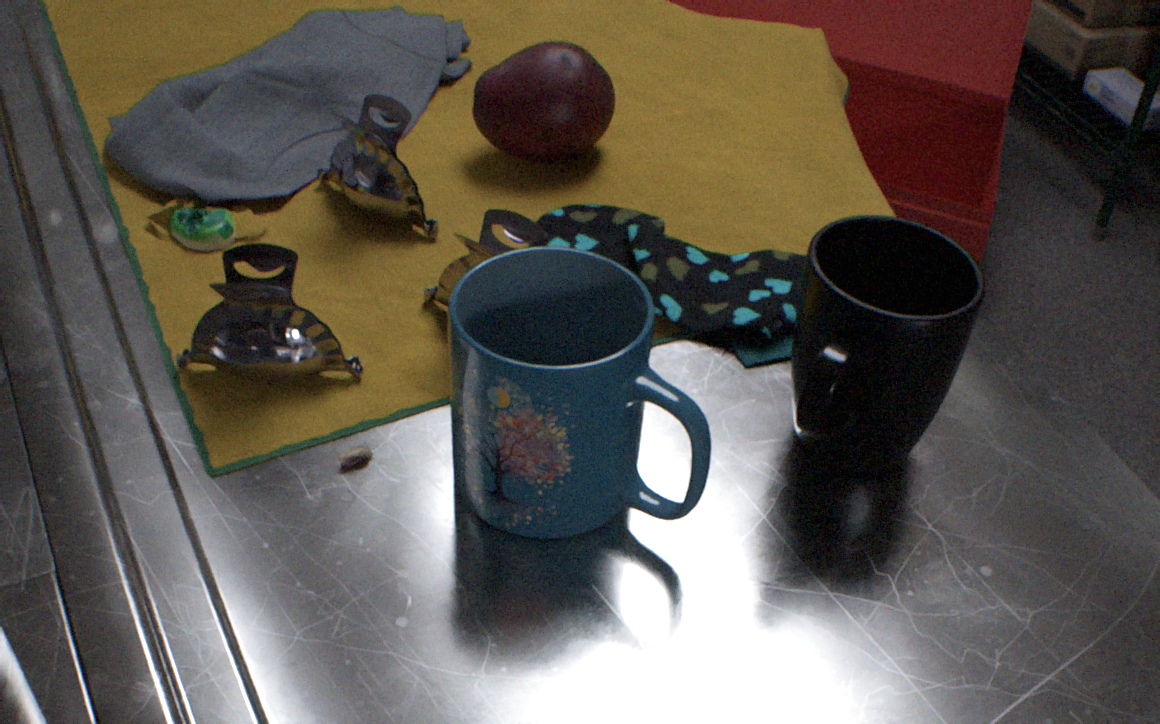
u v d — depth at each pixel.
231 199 0.740
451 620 0.561
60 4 0.905
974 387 0.670
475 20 0.886
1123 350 2.083
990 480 0.629
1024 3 1.977
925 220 1.808
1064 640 0.571
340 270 0.699
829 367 0.531
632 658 0.553
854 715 0.542
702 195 0.759
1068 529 0.612
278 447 0.616
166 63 0.843
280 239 0.715
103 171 0.758
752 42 0.884
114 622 0.489
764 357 0.668
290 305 0.609
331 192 0.746
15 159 0.731
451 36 0.846
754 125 0.813
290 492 0.601
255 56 0.815
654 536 0.594
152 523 0.562
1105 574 0.597
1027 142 2.477
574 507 0.573
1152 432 1.964
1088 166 2.443
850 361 0.533
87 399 0.608
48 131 0.757
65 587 0.498
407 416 0.633
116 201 0.737
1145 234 2.309
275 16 0.888
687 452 0.627
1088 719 0.547
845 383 0.568
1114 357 2.070
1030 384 0.675
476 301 0.556
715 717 0.538
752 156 0.789
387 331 0.669
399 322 0.674
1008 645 0.568
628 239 0.719
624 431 0.552
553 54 0.722
